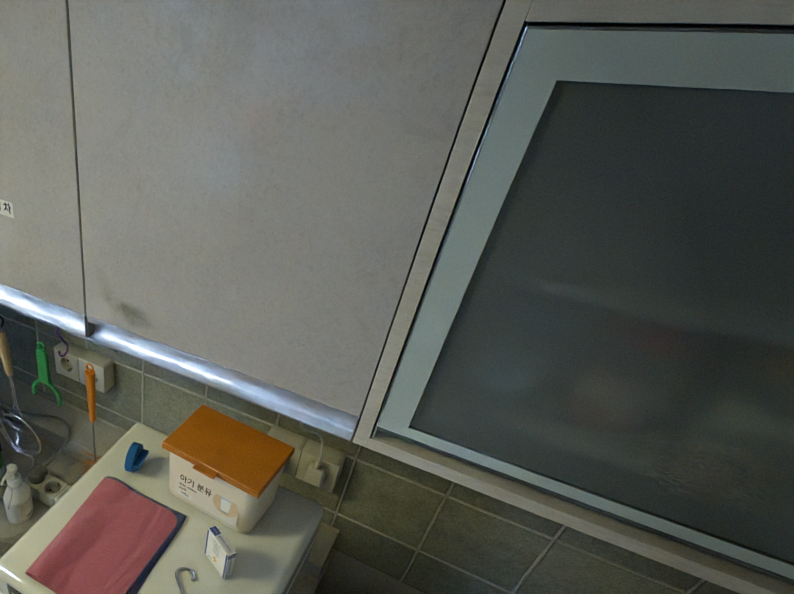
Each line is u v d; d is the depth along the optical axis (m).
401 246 0.498
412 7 0.409
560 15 0.370
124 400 1.382
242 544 0.750
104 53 0.567
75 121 0.635
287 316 0.603
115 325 0.766
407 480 1.025
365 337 0.564
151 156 0.598
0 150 0.720
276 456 0.733
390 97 0.445
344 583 1.267
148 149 0.595
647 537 0.517
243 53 0.491
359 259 0.526
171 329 0.710
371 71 0.443
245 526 0.748
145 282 0.695
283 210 0.544
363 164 0.482
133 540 0.753
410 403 0.572
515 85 0.399
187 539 0.758
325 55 0.456
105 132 0.615
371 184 0.486
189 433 0.770
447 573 1.084
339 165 0.493
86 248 0.722
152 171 0.606
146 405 1.344
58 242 0.746
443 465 0.589
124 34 0.545
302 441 1.103
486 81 0.407
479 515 0.978
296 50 0.466
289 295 0.589
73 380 1.461
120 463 0.870
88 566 0.723
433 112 0.434
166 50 0.529
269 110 0.503
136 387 1.331
